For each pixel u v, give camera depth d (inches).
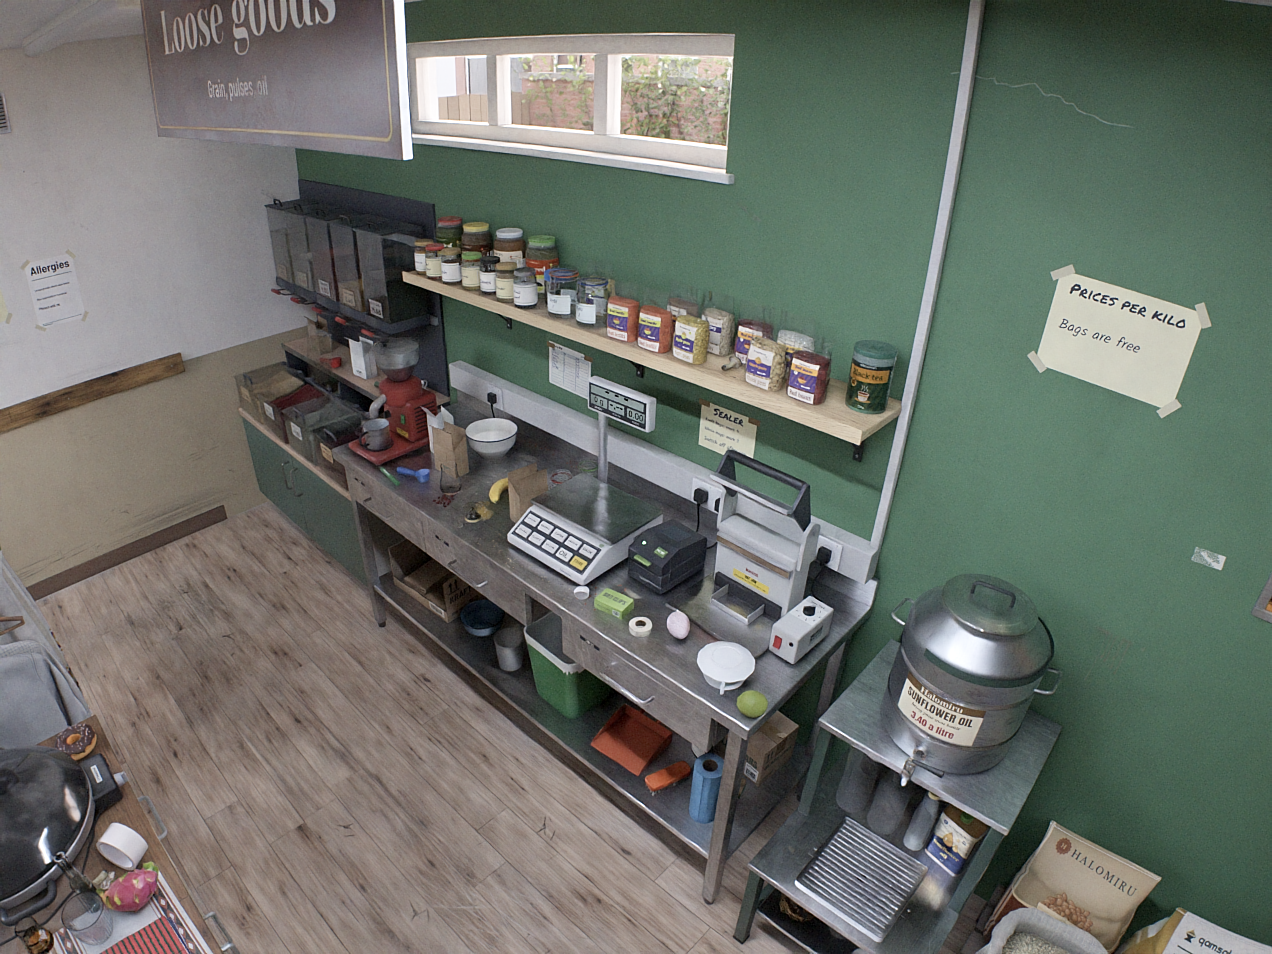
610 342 81.70
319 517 134.95
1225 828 60.58
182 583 134.62
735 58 68.87
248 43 23.97
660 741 95.92
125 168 114.24
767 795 88.90
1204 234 47.77
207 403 142.15
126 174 114.77
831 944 75.15
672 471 92.94
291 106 23.26
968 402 66.15
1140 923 70.23
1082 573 63.89
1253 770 57.26
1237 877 60.84
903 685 66.00
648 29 74.11
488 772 101.95
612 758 93.45
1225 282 47.90
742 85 69.57
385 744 105.25
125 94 109.19
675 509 97.42
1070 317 57.09
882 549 78.54
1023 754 67.11
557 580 84.31
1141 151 48.70
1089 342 56.72
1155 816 65.66
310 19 20.69
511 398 110.89
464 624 109.62
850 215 67.36
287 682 114.66
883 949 64.98
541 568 86.13
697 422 90.42
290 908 82.22
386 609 131.13
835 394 71.44
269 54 23.16
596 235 90.47
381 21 18.38
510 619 115.97
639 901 85.95
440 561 97.52
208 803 94.00
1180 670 59.90
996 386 63.76
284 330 149.11
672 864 90.43
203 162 124.02
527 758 104.36
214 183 127.07
